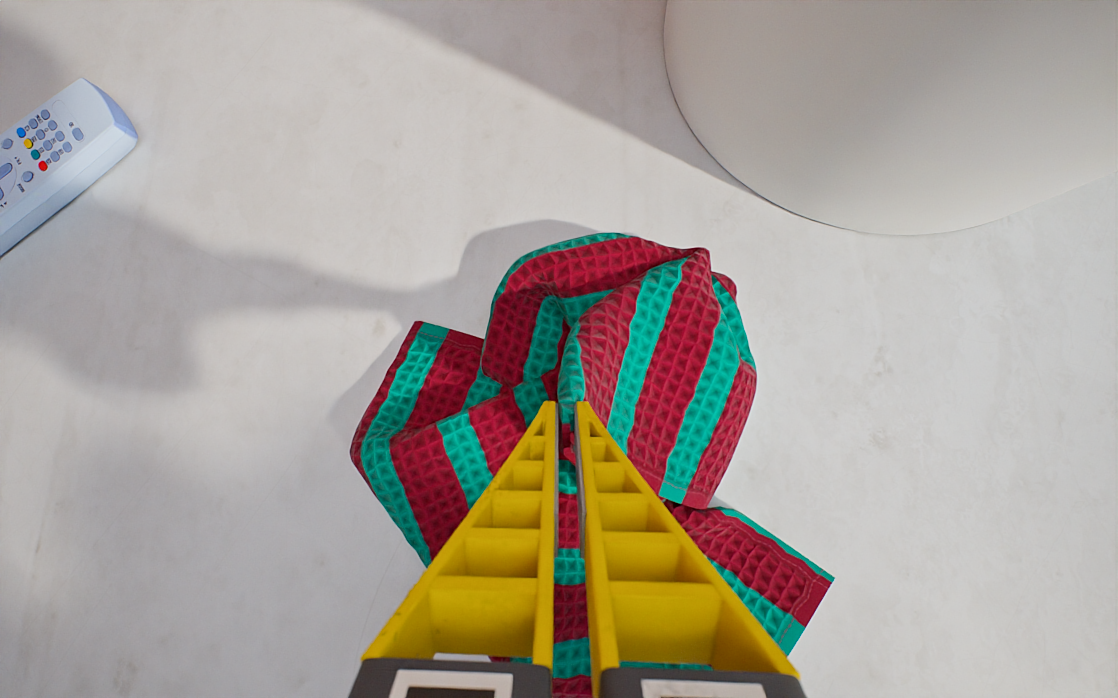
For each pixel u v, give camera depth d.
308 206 0.290
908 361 0.240
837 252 0.254
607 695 0.068
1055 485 0.223
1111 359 0.232
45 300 0.294
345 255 0.281
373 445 0.224
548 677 0.071
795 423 0.239
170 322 0.283
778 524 0.231
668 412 0.207
